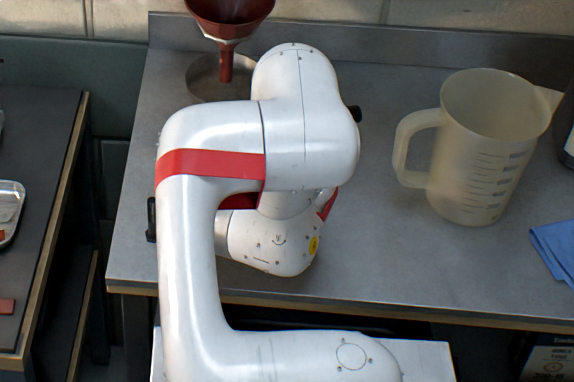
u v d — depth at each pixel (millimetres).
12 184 1255
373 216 1116
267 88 801
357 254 1071
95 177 1582
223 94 1291
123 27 1371
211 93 1293
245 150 726
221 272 1055
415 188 1150
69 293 1581
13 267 1170
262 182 719
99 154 1573
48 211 1242
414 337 1593
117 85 1452
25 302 1129
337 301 1028
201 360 634
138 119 1257
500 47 1295
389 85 1303
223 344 643
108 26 1373
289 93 766
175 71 1335
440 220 1109
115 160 1572
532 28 1283
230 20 1241
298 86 769
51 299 1572
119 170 1588
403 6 1284
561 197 1135
